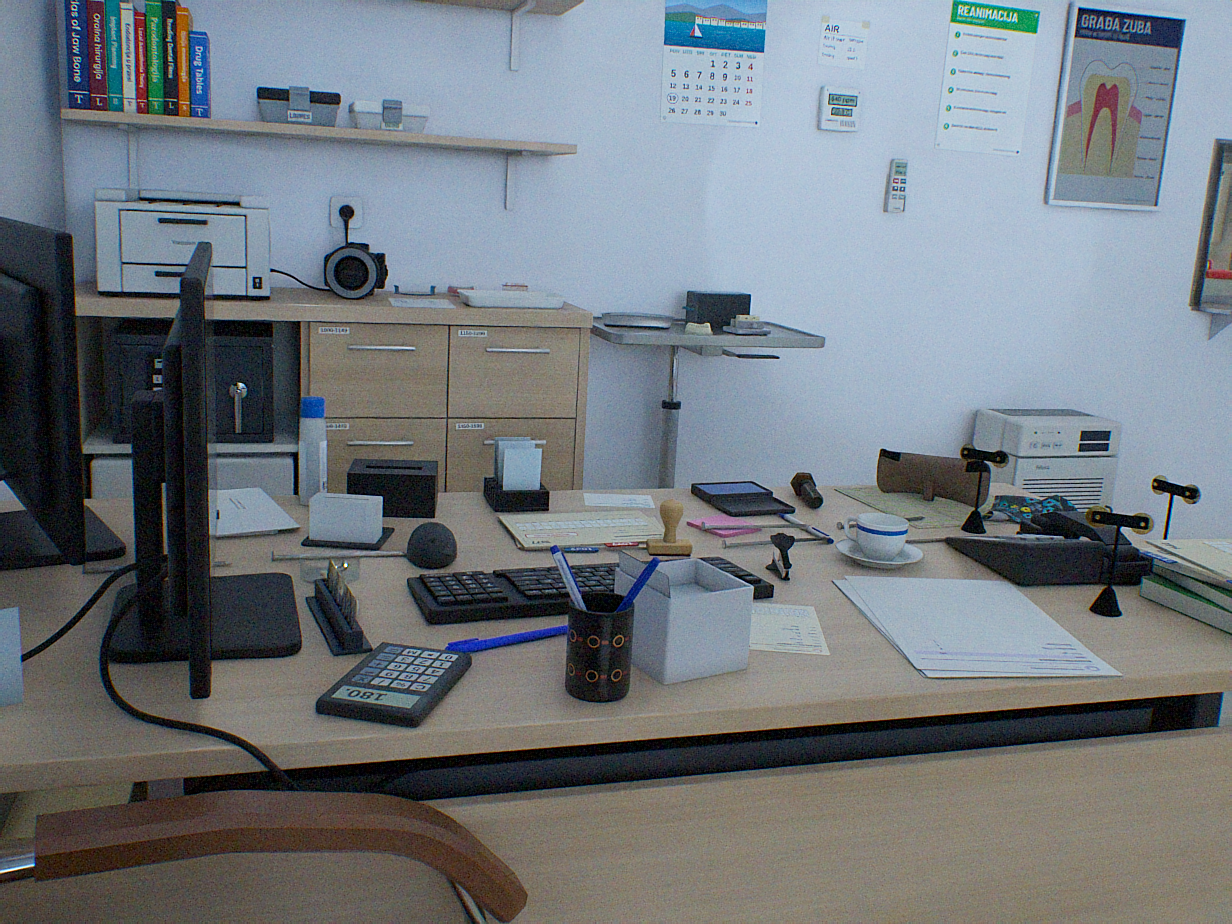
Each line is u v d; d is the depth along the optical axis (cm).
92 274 289.0
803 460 356.3
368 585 132.8
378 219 305.5
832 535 164.3
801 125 332.9
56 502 121.6
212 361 121.3
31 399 120.3
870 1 330.7
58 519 121.4
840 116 332.6
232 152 292.0
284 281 302.2
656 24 315.0
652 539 151.4
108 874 94.9
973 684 114.1
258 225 259.0
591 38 310.9
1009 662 119.6
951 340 361.9
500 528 158.5
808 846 114.0
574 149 290.9
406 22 297.0
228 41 286.3
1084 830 123.7
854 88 335.0
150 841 82.8
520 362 280.9
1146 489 395.8
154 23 260.4
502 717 101.1
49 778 89.7
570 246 321.5
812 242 341.6
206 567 90.9
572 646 105.3
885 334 354.9
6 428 132.5
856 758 118.6
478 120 307.3
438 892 103.7
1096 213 366.7
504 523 158.4
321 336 266.4
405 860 102.1
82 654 109.4
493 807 103.4
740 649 113.7
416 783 105.5
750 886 113.1
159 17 260.4
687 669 110.7
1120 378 382.9
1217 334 390.1
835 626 128.1
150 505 112.1
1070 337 374.0
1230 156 384.8
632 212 324.4
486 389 279.9
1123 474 391.7
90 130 282.0
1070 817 122.8
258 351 268.2
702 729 105.2
